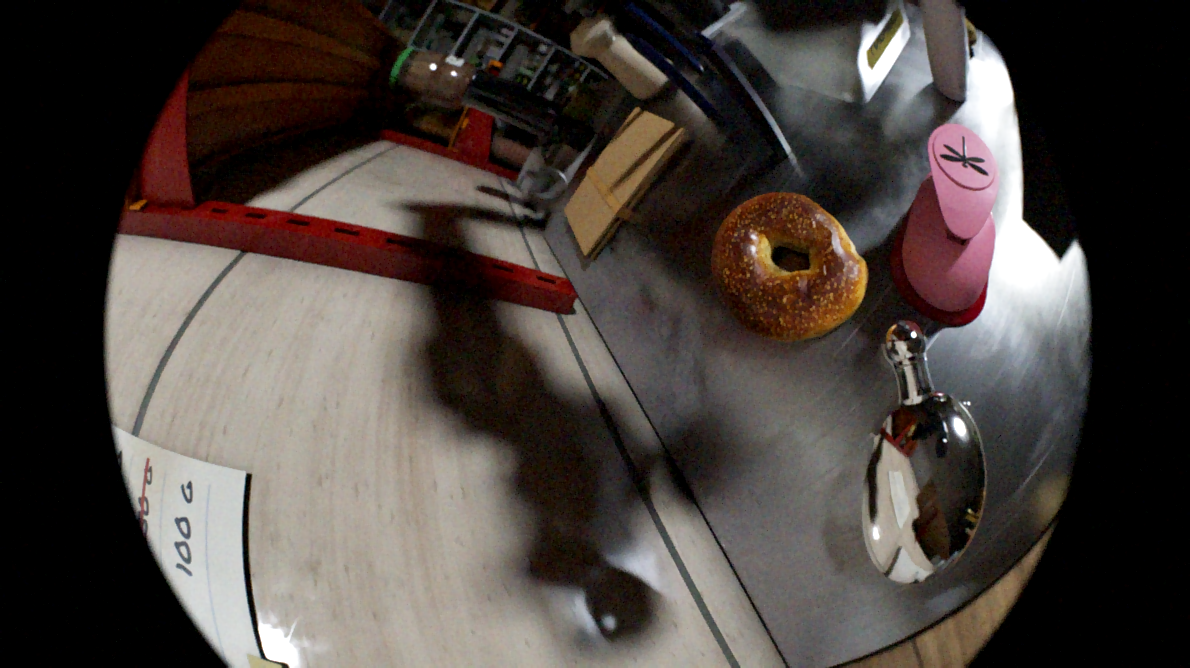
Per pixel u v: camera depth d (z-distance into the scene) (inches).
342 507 3.03
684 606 4.58
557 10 6.82
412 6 30.82
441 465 4.82
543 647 2.94
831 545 4.04
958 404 2.25
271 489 2.23
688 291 8.76
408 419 5.10
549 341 10.08
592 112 17.73
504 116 14.19
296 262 5.57
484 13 41.98
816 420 5.20
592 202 12.97
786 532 5.03
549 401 7.87
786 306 5.35
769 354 6.43
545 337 10.13
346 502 3.14
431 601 2.78
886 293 4.16
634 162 10.80
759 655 3.62
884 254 4.18
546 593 3.85
